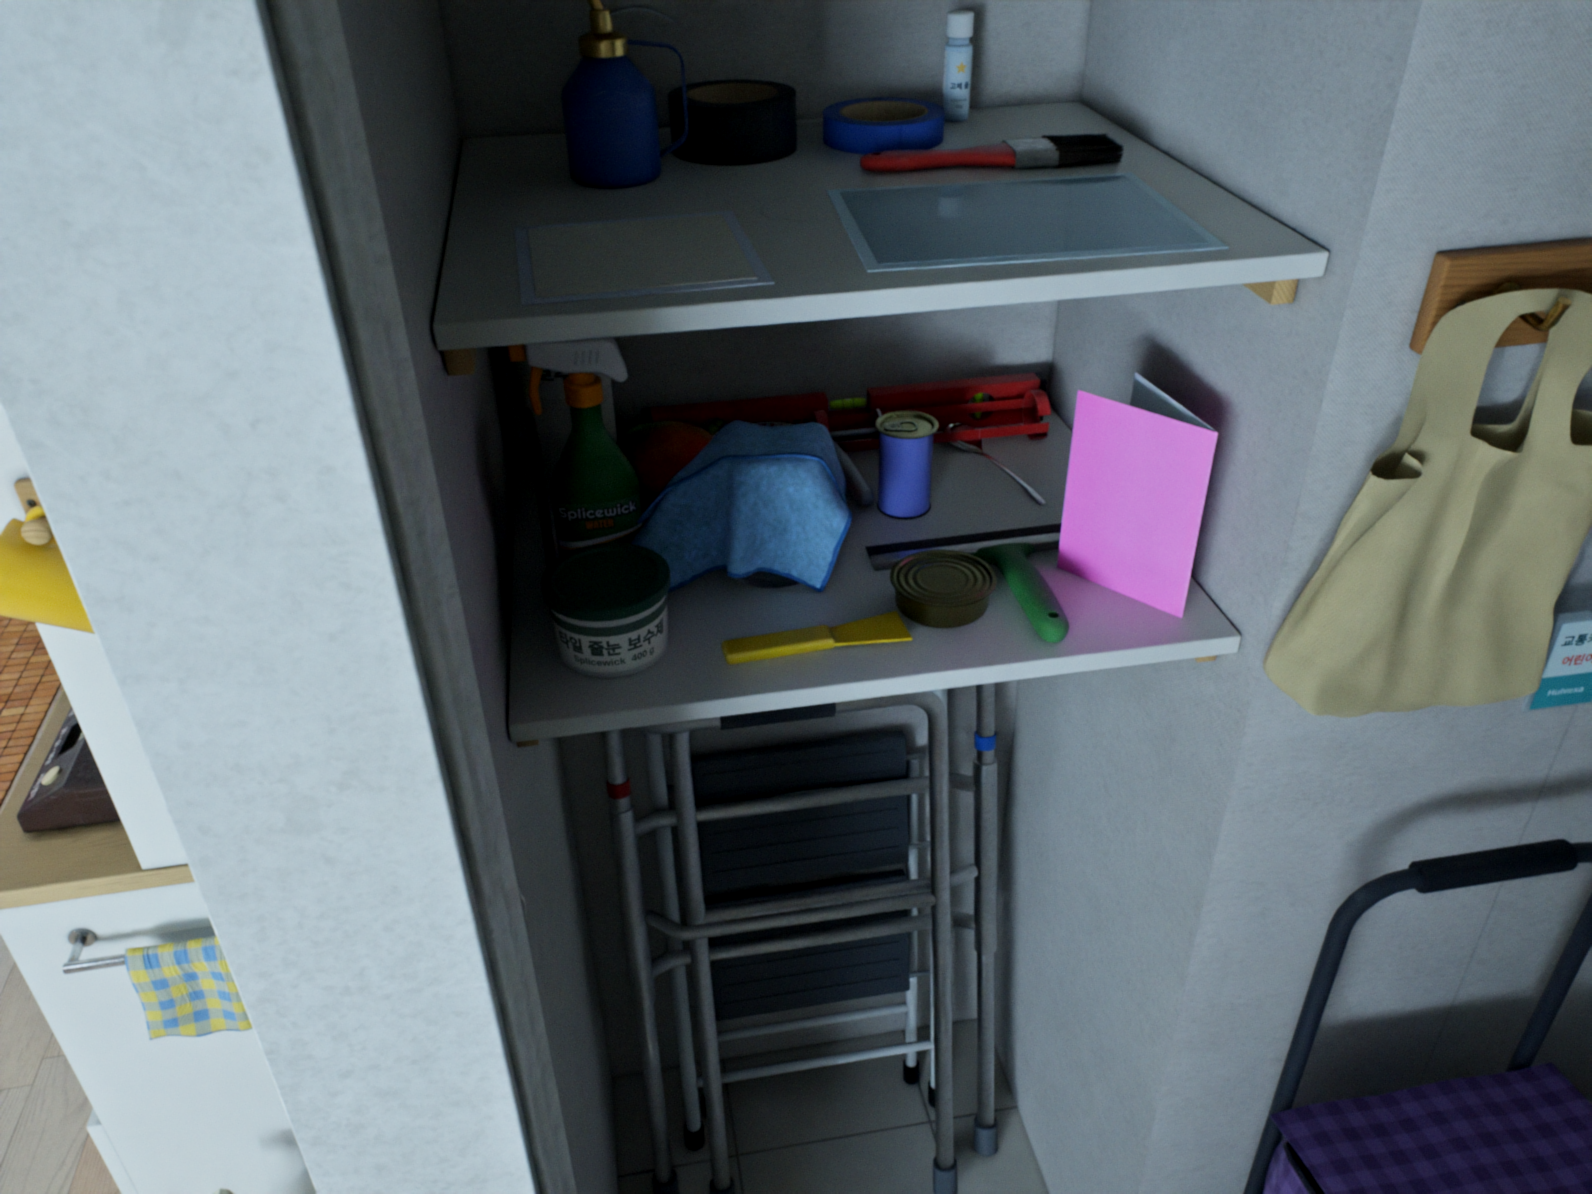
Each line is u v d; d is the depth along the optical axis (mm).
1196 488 1024
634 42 1018
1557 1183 1167
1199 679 1158
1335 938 1106
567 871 1506
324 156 474
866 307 843
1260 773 1119
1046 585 1094
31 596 1003
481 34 1155
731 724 1486
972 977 2030
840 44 1213
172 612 546
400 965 686
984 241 912
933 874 1620
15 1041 2096
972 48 1237
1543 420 889
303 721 588
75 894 1273
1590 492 904
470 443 963
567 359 1065
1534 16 786
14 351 475
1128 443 1050
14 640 3048
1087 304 1320
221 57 434
